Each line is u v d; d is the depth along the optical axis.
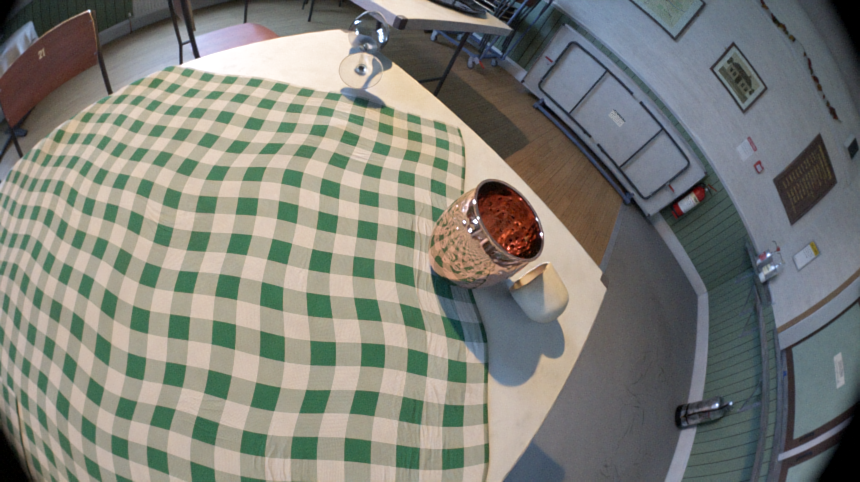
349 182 0.334
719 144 1.568
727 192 1.656
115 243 0.183
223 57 0.367
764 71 0.891
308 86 0.397
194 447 0.139
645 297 1.717
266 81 0.370
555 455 0.919
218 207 0.255
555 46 2.103
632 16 1.599
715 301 1.905
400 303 0.283
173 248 0.215
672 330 1.693
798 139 0.829
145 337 0.164
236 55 0.380
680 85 1.624
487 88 2.276
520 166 1.821
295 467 0.168
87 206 0.175
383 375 0.241
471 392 0.259
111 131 0.223
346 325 0.252
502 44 2.430
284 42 0.442
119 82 0.957
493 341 0.299
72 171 0.172
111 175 0.205
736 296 1.637
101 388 0.114
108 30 0.940
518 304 0.318
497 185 0.278
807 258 0.837
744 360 1.106
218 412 0.167
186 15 0.451
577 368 1.193
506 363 0.291
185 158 0.262
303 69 0.416
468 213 0.243
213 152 0.281
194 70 0.328
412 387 0.244
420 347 0.267
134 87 0.262
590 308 0.382
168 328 0.180
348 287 0.272
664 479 0.955
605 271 1.645
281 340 0.222
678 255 2.278
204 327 0.197
